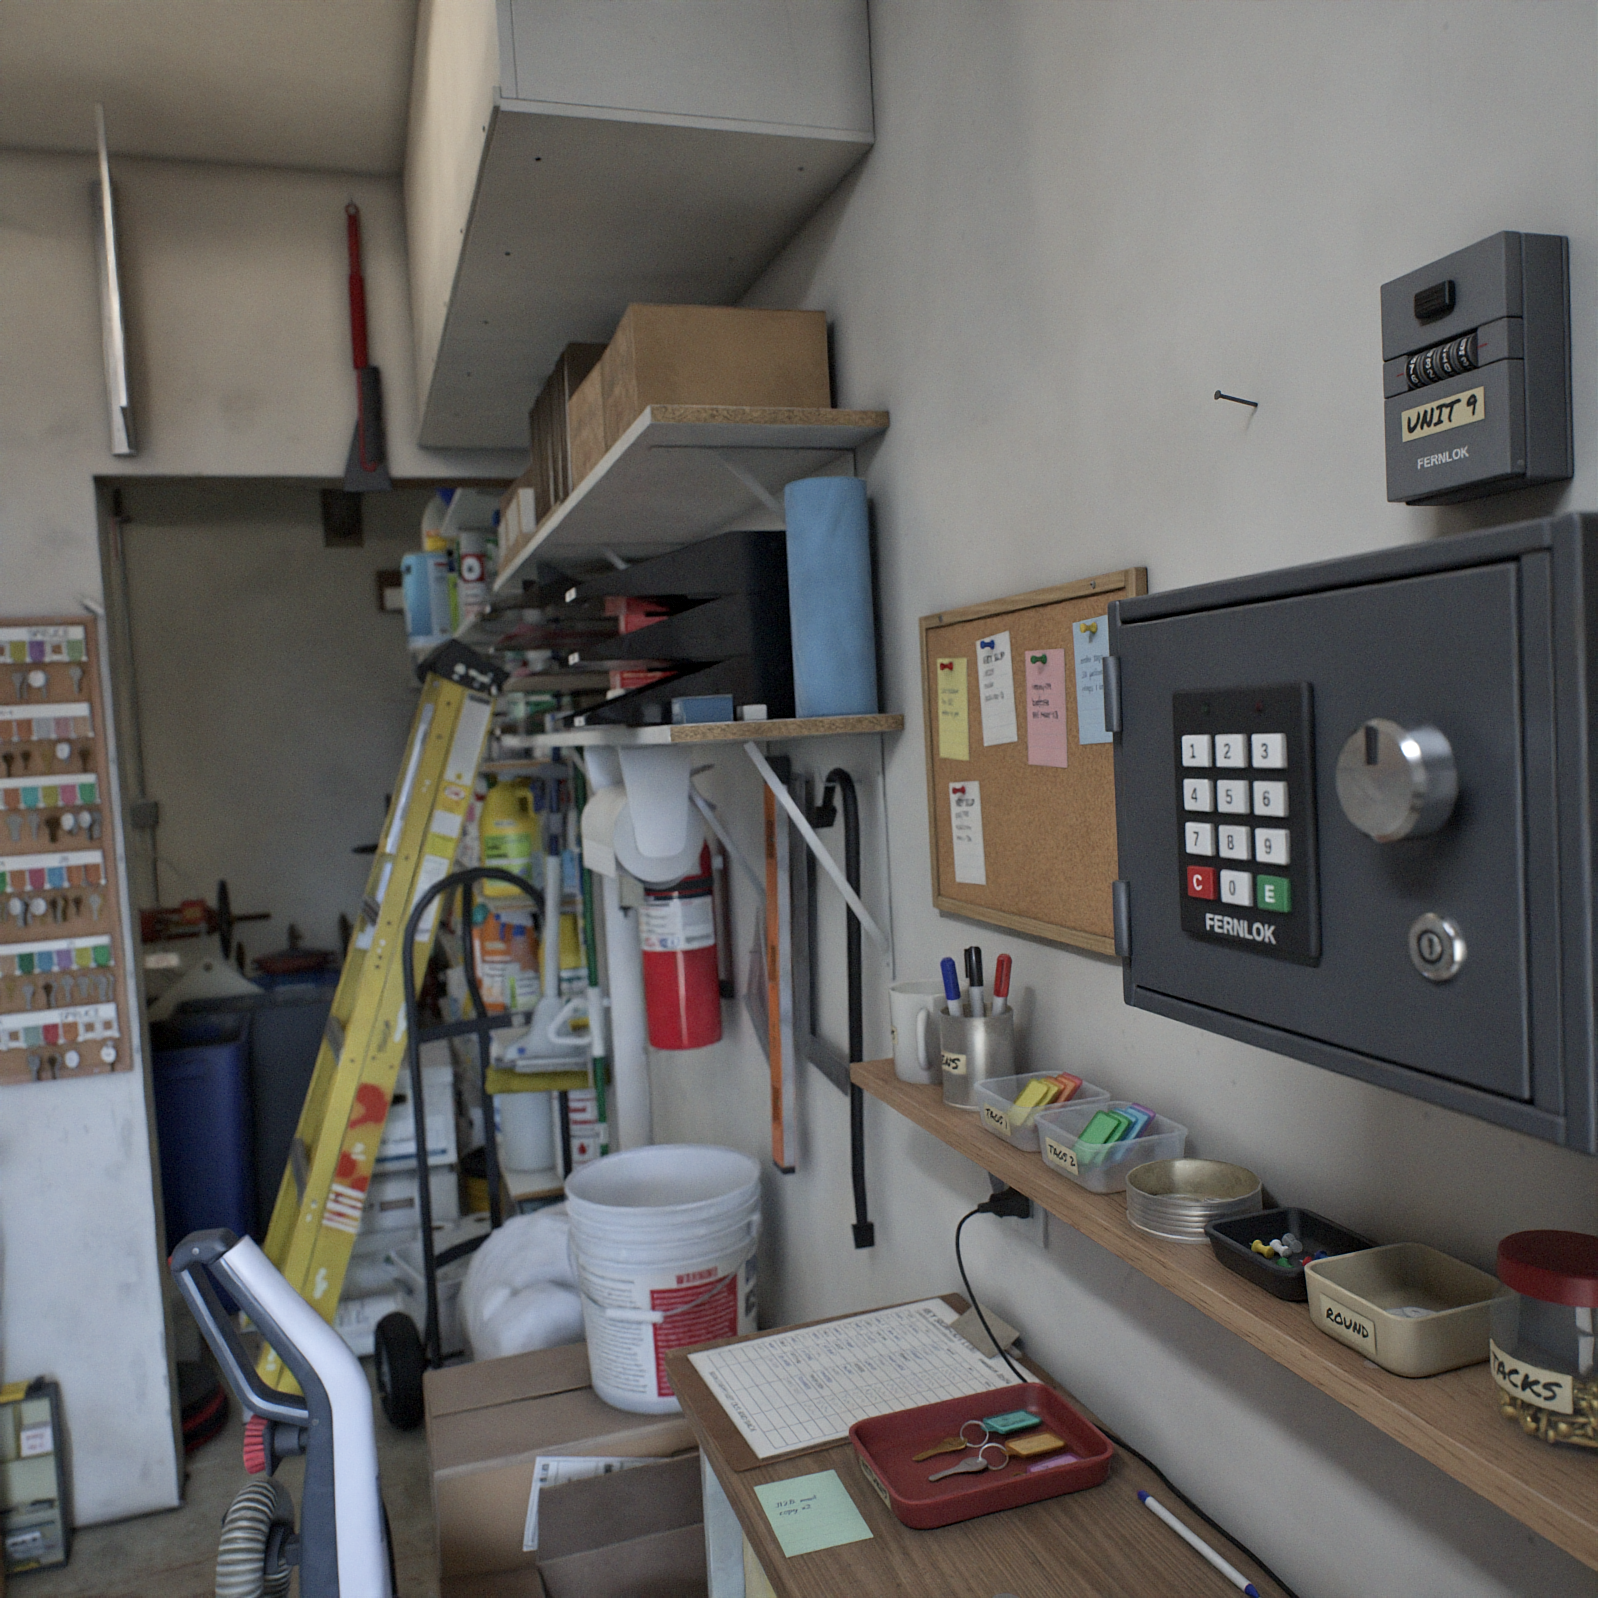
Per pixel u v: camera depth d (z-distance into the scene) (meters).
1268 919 0.611
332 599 6.175
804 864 1.855
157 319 2.733
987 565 1.311
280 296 2.804
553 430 2.233
